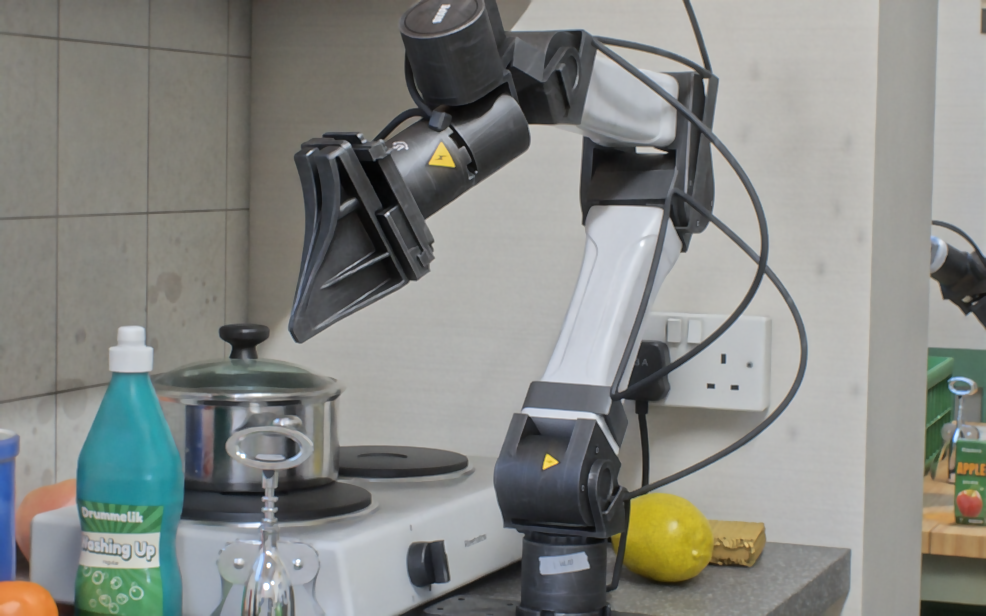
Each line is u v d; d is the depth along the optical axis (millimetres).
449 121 1417
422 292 2115
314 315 1391
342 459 1881
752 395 1966
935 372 3655
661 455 2036
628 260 1652
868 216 1954
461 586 1718
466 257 2096
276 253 2170
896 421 2098
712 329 1976
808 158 1971
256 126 2170
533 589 1590
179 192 2044
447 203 1426
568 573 1580
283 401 1690
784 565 1887
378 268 1409
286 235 2165
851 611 1979
